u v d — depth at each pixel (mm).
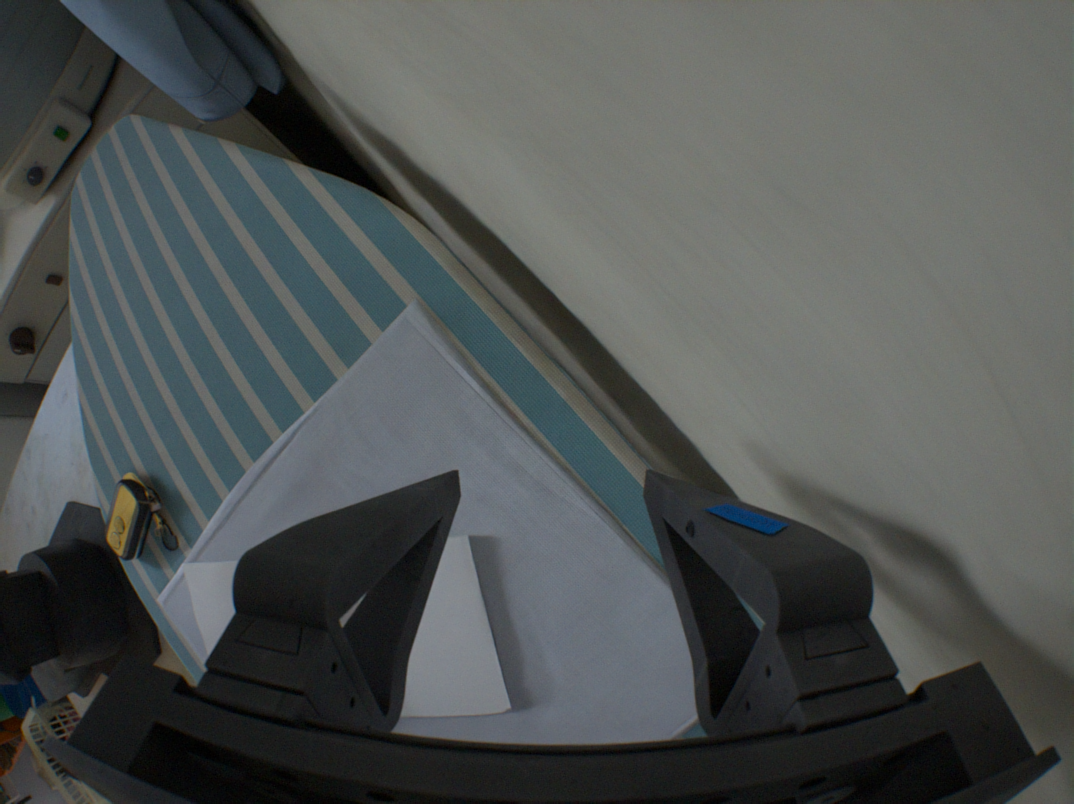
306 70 346
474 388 240
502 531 235
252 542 249
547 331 436
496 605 232
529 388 238
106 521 265
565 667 226
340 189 258
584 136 86
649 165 75
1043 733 58
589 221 123
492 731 228
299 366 253
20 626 246
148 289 271
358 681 77
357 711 75
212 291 263
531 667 228
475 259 477
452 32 88
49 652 269
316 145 1239
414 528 107
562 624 228
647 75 55
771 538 81
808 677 56
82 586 308
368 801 50
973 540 60
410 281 249
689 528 102
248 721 52
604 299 175
